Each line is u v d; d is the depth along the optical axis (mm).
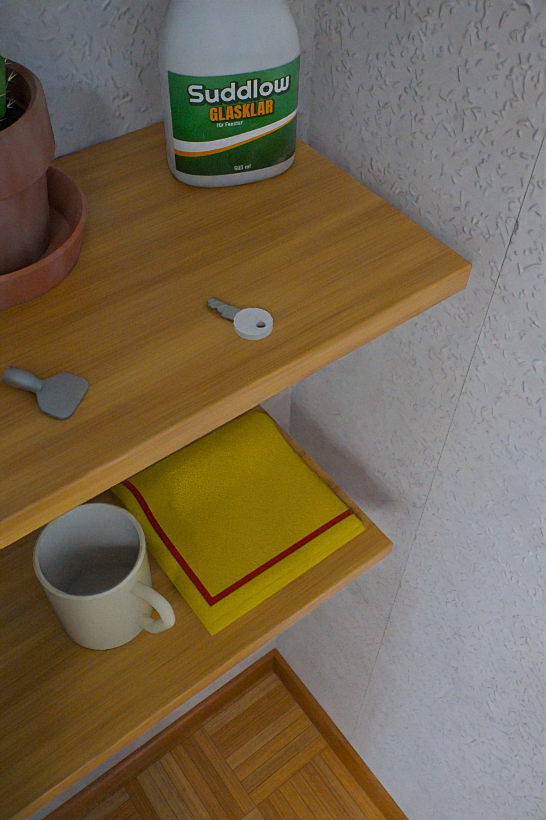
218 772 1342
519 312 539
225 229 466
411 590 875
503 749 873
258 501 715
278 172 496
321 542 690
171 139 471
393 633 971
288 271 443
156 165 506
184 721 1358
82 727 590
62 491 346
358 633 1068
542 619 691
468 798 1022
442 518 748
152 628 608
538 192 479
